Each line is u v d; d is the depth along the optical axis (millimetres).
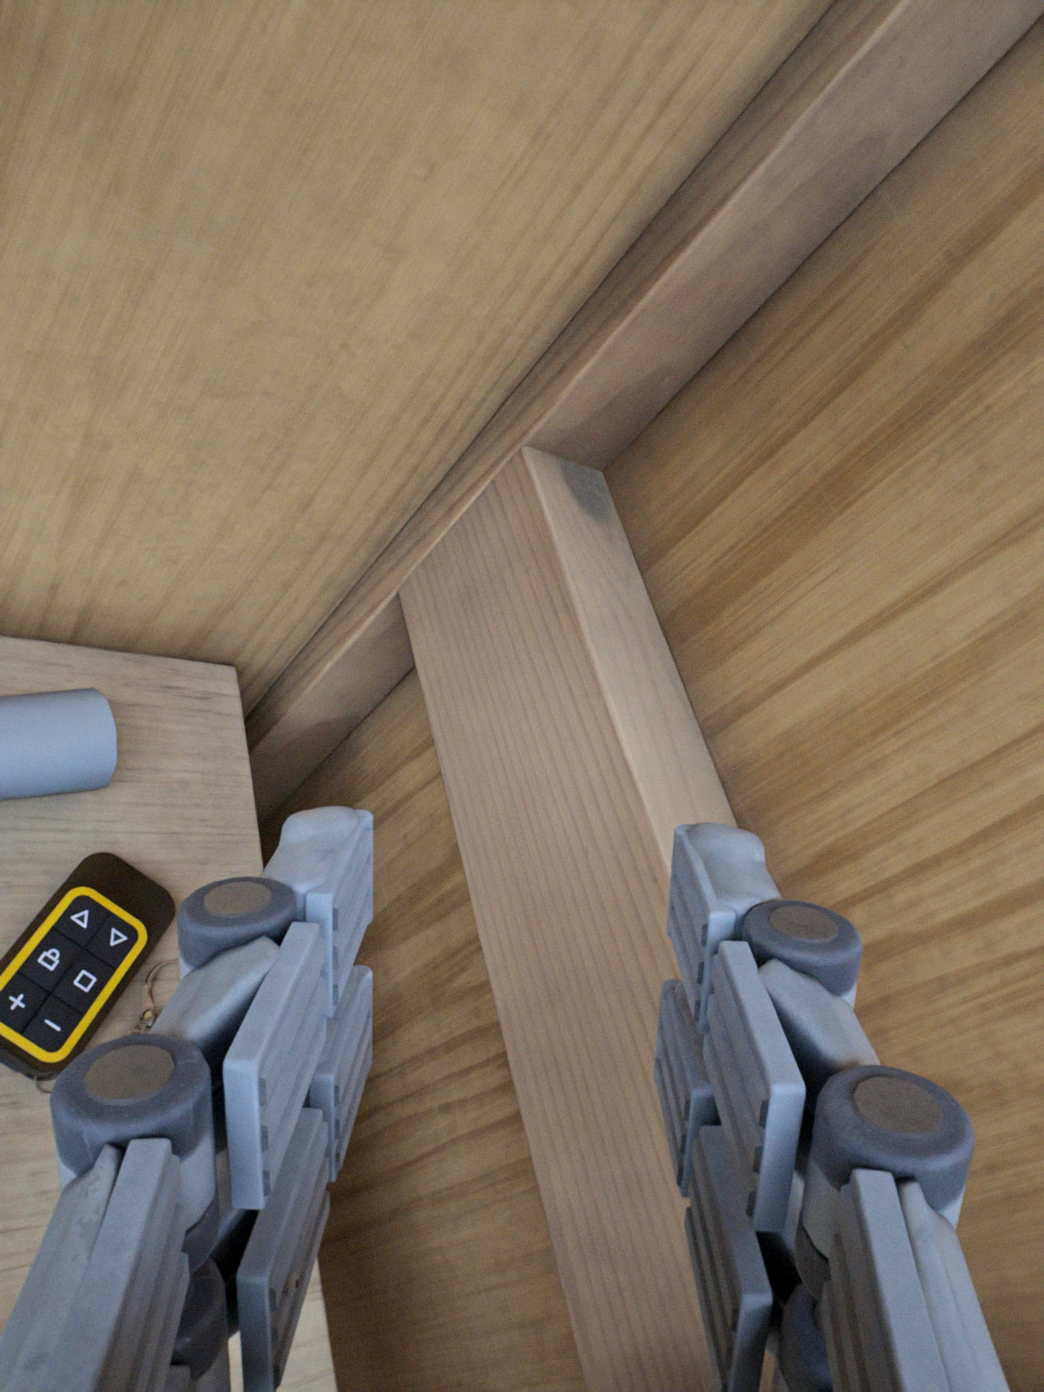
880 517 289
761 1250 125
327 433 357
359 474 378
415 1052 431
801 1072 115
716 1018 128
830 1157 98
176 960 369
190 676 442
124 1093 97
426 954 433
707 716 329
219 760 428
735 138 294
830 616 297
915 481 282
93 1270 80
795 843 297
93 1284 79
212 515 377
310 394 340
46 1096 323
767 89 286
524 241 310
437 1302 399
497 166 287
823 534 303
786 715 305
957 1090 252
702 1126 138
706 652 332
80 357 305
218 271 293
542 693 332
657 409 359
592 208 307
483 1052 396
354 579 431
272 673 477
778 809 303
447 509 388
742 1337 114
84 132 250
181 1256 97
